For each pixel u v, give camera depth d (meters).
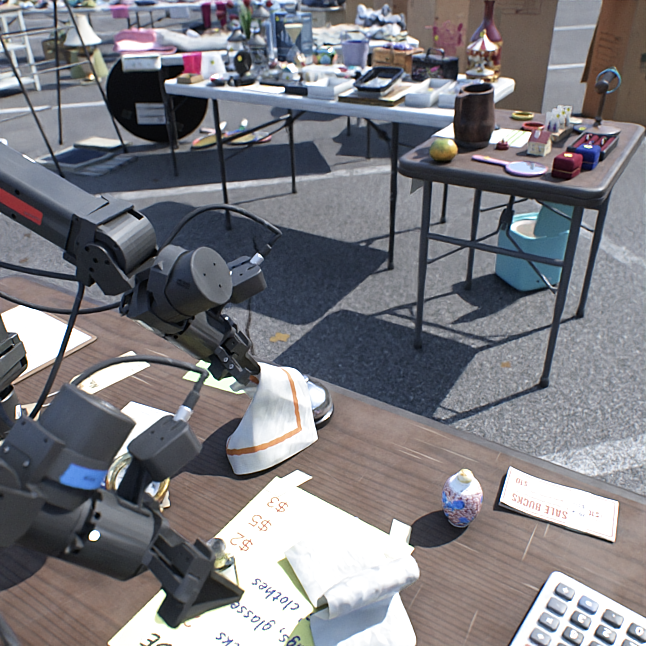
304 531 0.737
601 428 1.954
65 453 0.437
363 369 2.250
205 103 4.666
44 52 8.128
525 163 1.827
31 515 0.413
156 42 3.881
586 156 1.777
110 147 4.652
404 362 2.280
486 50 2.609
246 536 0.733
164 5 7.862
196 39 3.918
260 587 0.675
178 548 0.480
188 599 0.446
